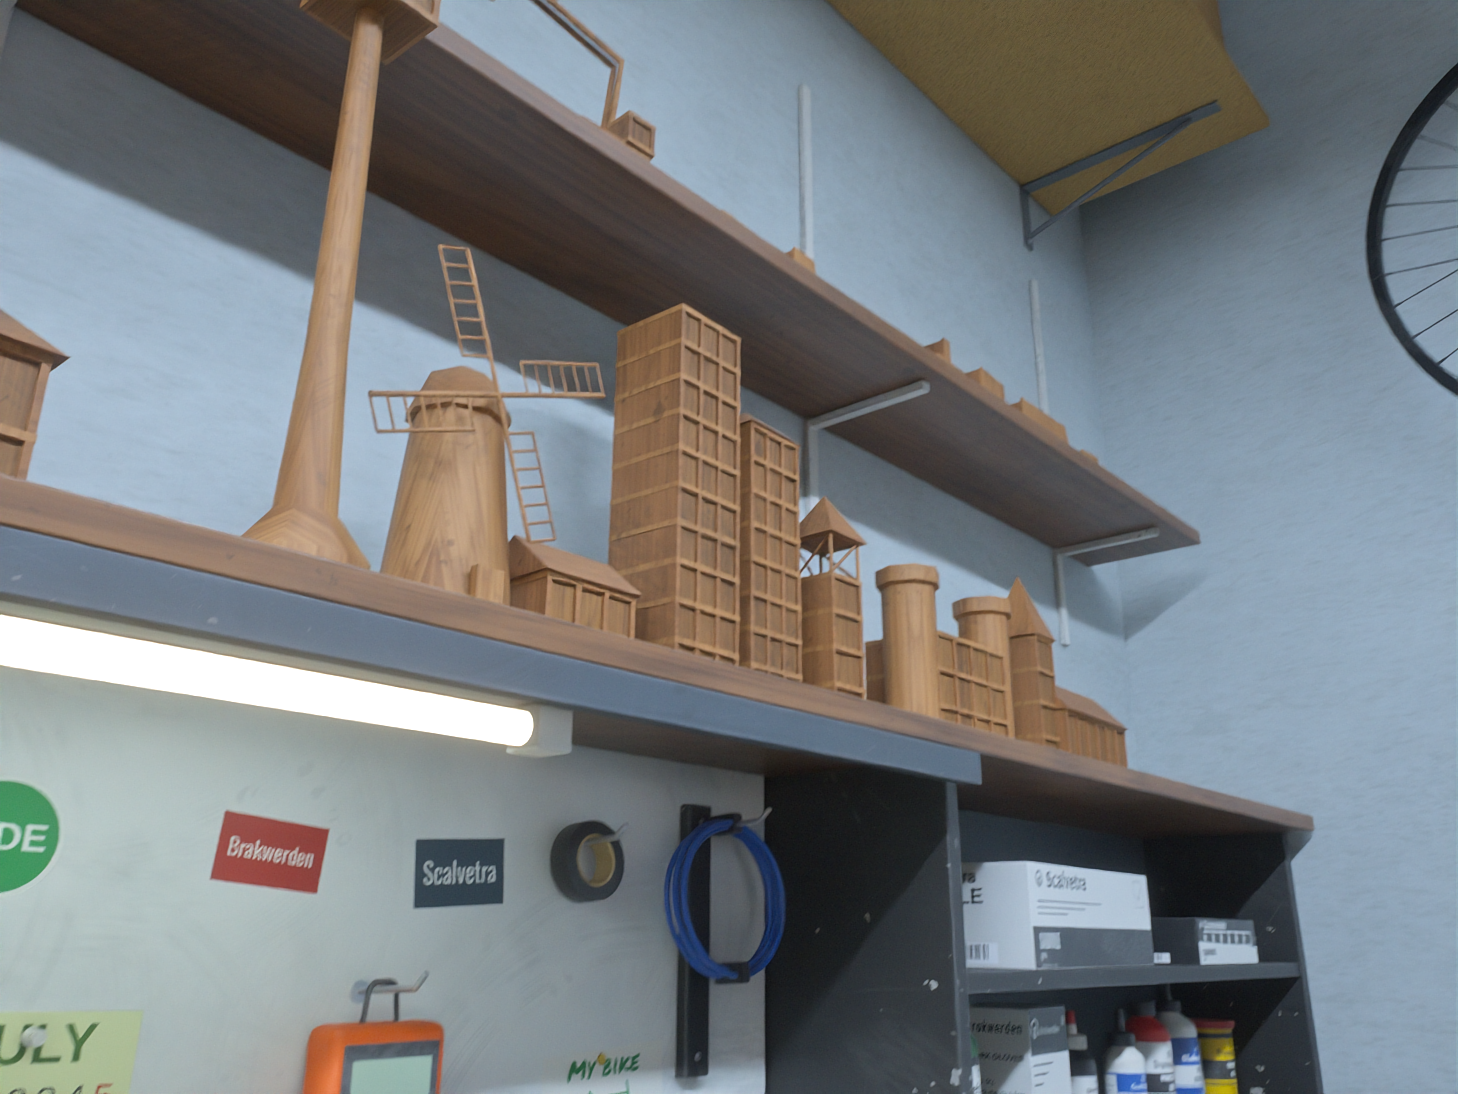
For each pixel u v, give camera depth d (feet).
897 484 4.546
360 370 2.776
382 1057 2.259
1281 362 5.738
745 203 4.159
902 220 5.046
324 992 2.350
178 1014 2.134
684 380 2.899
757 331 3.546
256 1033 2.232
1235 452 5.780
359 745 2.523
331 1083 2.185
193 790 2.239
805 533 3.341
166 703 2.235
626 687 2.141
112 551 1.507
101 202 2.386
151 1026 2.096
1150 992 5.228
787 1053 3.236
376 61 2.130
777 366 3.762
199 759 2.260
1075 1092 3.866
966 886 3.474
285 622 1.662
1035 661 4.075
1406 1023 4.728
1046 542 5.397
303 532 1.756
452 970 2.579
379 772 2.546
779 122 4.450
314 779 2.429
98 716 2.138
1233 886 5.192
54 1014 1.981
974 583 4.848
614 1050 2.870
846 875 3.251
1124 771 3.714
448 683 1.872
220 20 2.358
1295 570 5.451
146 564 1.531
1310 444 5.548
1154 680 5.767
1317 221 5.793
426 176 2.836
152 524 1.548
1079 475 4.618
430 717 1.914
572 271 3.236
